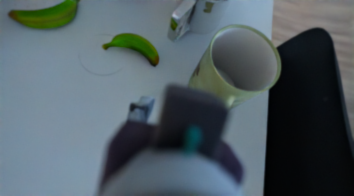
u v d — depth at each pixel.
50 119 0.274
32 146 0.260
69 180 0.256
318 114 0.331
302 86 0.375
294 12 1.561
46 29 0.314
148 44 0.317
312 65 0.364
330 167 0.292
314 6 1.622
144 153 0.061
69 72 0.300
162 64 0.337
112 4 0.355
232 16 0.407
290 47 0.417
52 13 0.299
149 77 0.325
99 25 0.336
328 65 0.334
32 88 0.282
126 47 0.318
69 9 0.310
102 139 0.280
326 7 1.639
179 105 0.056
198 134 0.055
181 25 0.338
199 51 0.362
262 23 0.418
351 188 0.269
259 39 0.253
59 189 0.251
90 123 0.283
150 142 0.067
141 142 0.066
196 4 0.309
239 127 0.330
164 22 0.366
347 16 1.637
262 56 0.265
